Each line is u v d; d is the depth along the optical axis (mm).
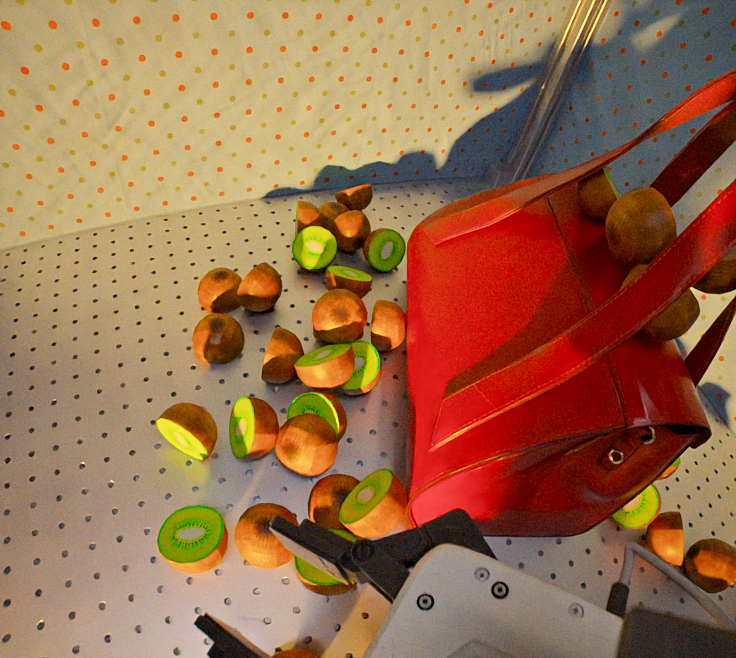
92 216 498
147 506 328
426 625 123
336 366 367
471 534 166
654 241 230
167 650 264
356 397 432
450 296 367
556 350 263
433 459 296
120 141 440
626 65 502
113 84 385
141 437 364
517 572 133
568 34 537
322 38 444
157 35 366
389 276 547
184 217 559
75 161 430
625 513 372
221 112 471
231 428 374
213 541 288
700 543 350
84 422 360
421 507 315
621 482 286
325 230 512
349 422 414
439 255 409
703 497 420
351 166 623
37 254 471
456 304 357
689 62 427
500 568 135
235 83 448
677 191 304
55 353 396
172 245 518
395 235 528
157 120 442
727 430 490
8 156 385
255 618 293
